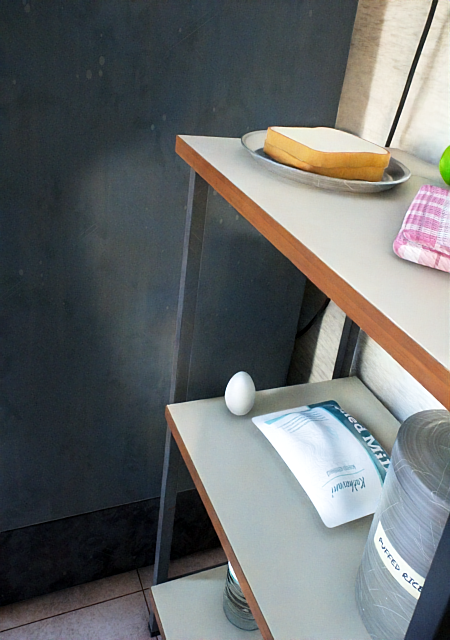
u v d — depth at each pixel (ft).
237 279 2.928
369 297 1.181
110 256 2.585
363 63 2.879
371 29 2.808
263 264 2.957
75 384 2.788
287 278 3.061
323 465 2.195
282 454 2.327
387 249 1.445
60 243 2.464
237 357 3.146
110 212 2.499
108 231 2.532
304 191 1.777
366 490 2.186
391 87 2.702
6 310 2.488
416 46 2.538
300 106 2.668
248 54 2.462
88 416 2.898
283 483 2.269
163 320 2.846
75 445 2.939
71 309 2.614
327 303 3.174
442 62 2.406
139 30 2.240
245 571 1.896
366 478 2.209
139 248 2.628
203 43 2.363
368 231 1.542
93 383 2.829
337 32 2.591
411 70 2.419
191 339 2.492
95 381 2.829
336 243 1.425
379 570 1.702
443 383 0.989
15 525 2.993
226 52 2.418
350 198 1.790
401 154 2.511
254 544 1.995
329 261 1.316
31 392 2.706
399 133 2.671
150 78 2.333
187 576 3.133
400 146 2.670
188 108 2.451
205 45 2.370
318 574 1.930
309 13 2.499
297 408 2.621
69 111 2.257
